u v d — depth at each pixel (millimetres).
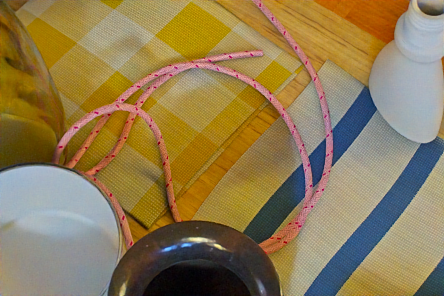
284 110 647
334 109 652
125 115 651
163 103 654
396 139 642
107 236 603
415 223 616
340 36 679
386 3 1599
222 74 663
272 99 650
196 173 632
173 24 682
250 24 684
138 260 505
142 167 633
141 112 602
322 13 688
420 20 552
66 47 675
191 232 510
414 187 627
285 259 606
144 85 661
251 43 674
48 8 689
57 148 582
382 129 646
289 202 623
